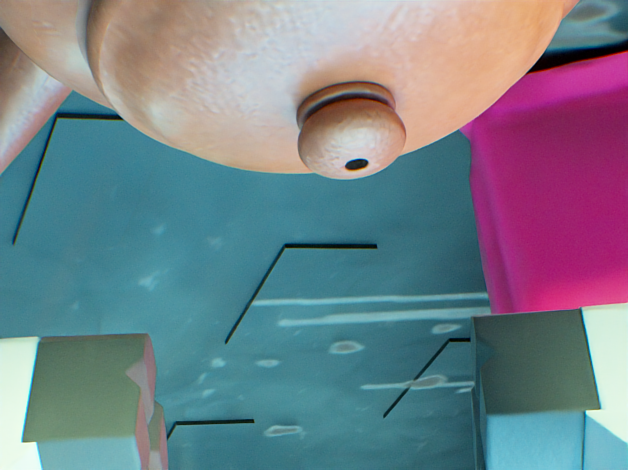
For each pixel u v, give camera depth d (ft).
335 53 0.729
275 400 1.609
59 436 0.495
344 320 1.475
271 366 1.537
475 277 1.442
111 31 0.737
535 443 0.501
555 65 1.164
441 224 1.345
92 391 0.510
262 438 1.690
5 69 0.840
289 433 1.690
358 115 0.739
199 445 1.668
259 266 1.358
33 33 0.785
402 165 1.252
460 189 1.299
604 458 0.492
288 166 0.815
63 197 1.205
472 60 0.758
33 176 1.181
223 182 1.231
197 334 1.451
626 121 1.124
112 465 0.501
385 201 1.296
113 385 0.511
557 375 0.505
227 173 1.221
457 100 0.784
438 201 1.310
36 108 0.849
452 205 1.320
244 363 1.521
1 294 1.328
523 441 0.500
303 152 0.753
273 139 0.782
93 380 0.513
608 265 1.090
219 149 0.794
